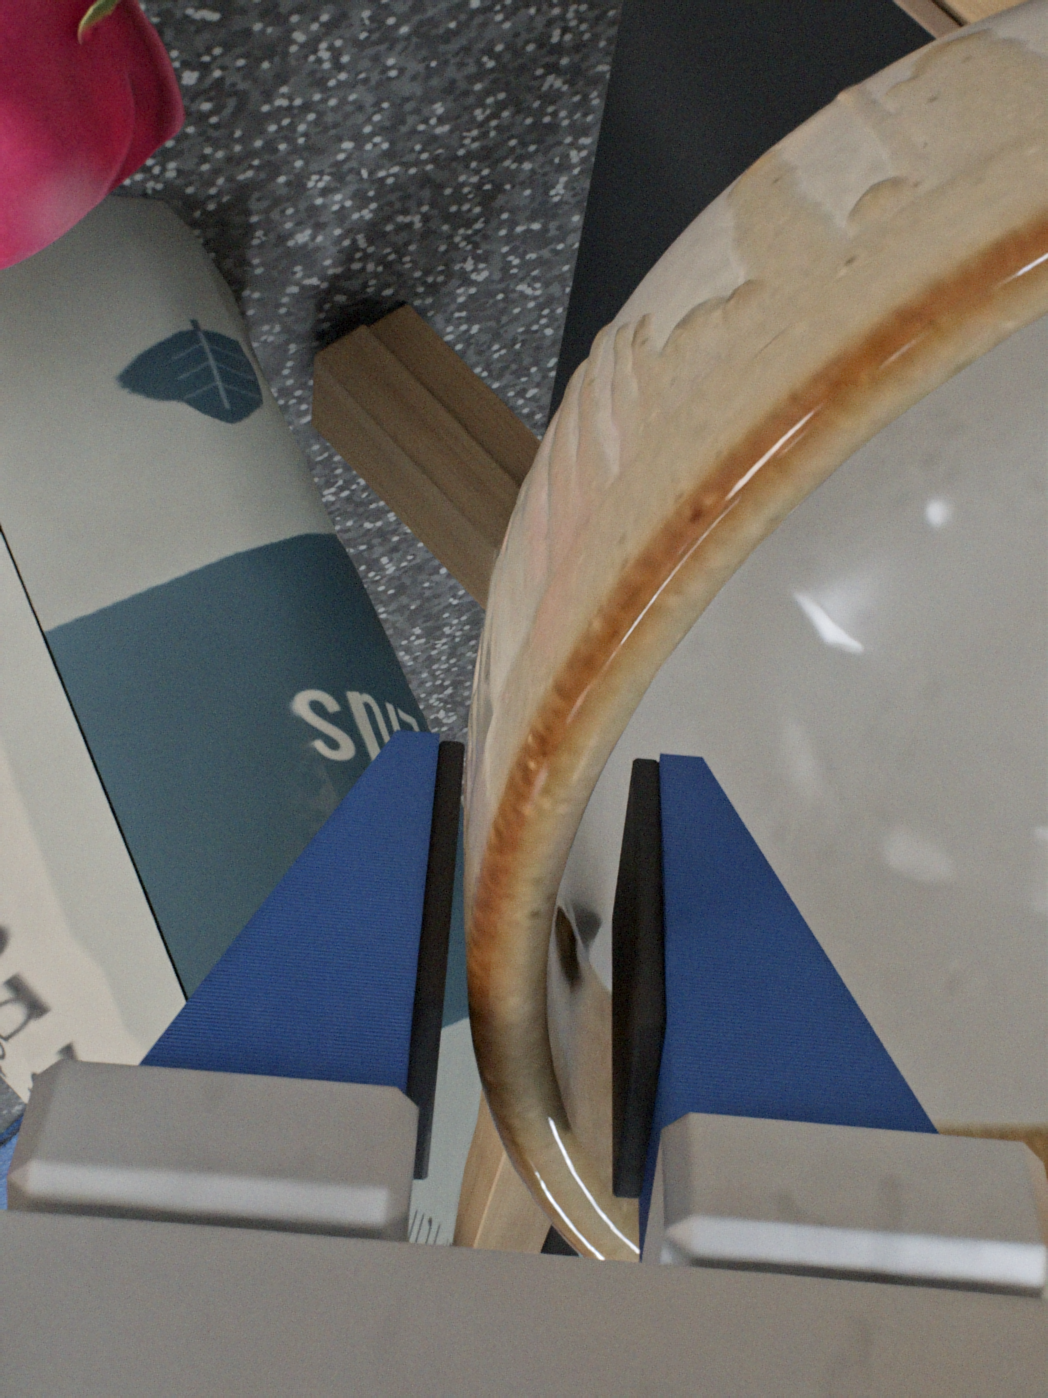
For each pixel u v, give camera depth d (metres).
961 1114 0.234
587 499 0.171
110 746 0.424
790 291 0.162
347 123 0.485
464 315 0.551
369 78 0.477
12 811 0.428
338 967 0.178
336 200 0.502
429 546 0.535
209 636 0.434
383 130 0.491
